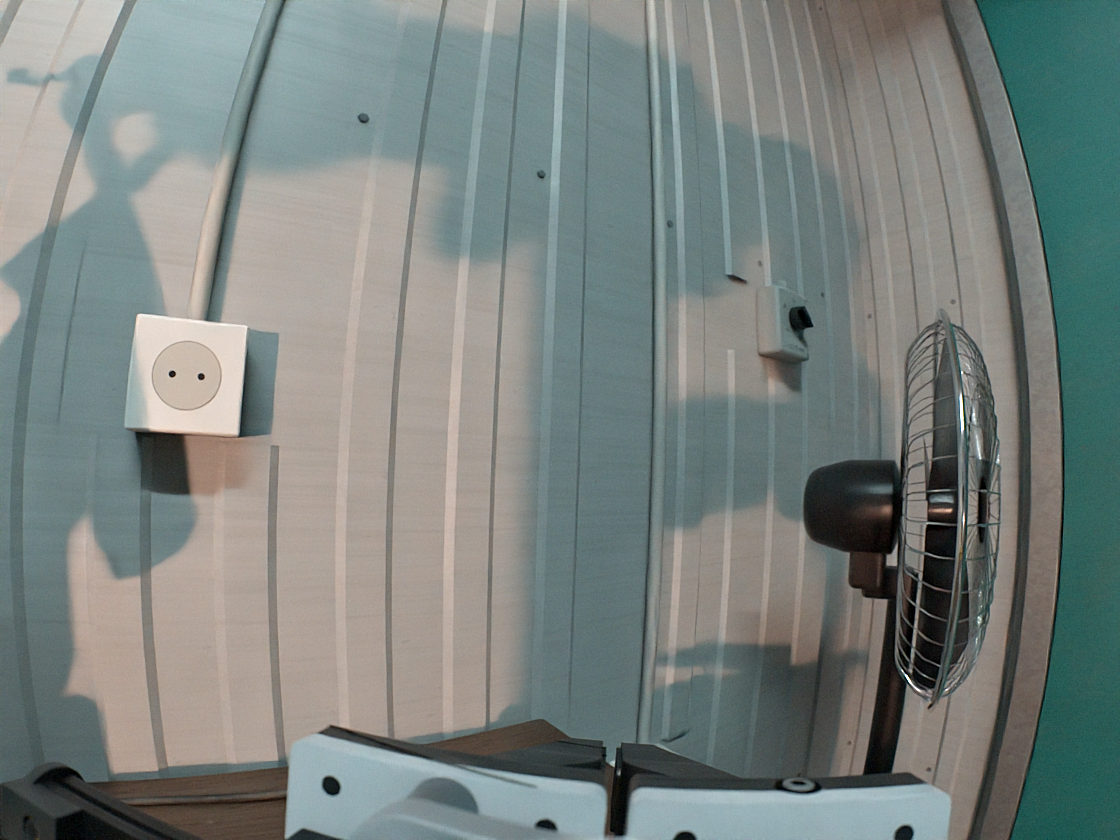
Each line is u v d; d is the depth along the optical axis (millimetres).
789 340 743
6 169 275
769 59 871
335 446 430
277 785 341
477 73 515
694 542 659
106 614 314
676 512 650
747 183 780
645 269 640
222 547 369
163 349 323
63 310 309
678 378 661
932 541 477
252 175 392
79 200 311
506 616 513
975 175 792
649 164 656
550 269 556
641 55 665
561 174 566
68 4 286
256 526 385
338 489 429
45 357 301
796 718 805
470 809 55
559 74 575
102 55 306
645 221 645
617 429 603
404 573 458
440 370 486
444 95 493
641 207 642
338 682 417
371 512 439
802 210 864
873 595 503
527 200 546
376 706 429
